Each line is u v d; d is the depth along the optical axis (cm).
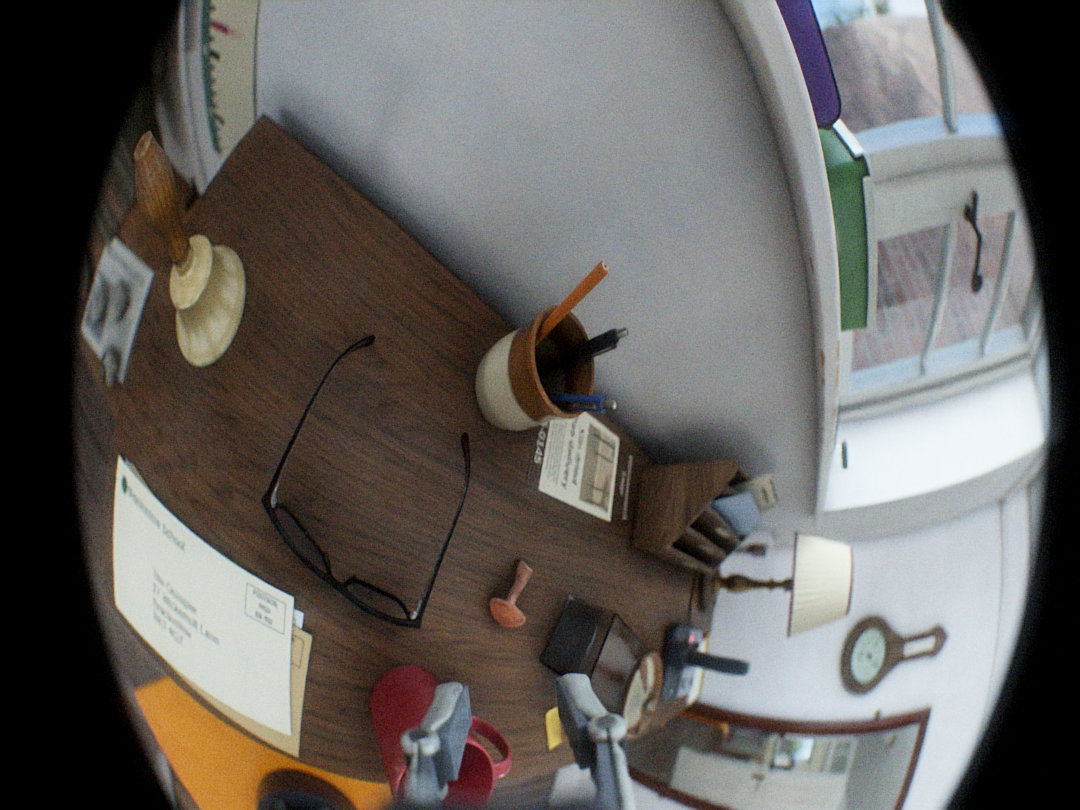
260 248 14.2
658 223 20.9
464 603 25.1
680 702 54.2
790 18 7.2
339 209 19.7
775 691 69.7
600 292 28.7
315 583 16.1
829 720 47.2
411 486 23.3
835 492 52.1
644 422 46.6
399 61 13.5
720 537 49.1
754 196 15.9
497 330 31.4
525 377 22.3
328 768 11.9
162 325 6.3
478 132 18.4
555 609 32.6
